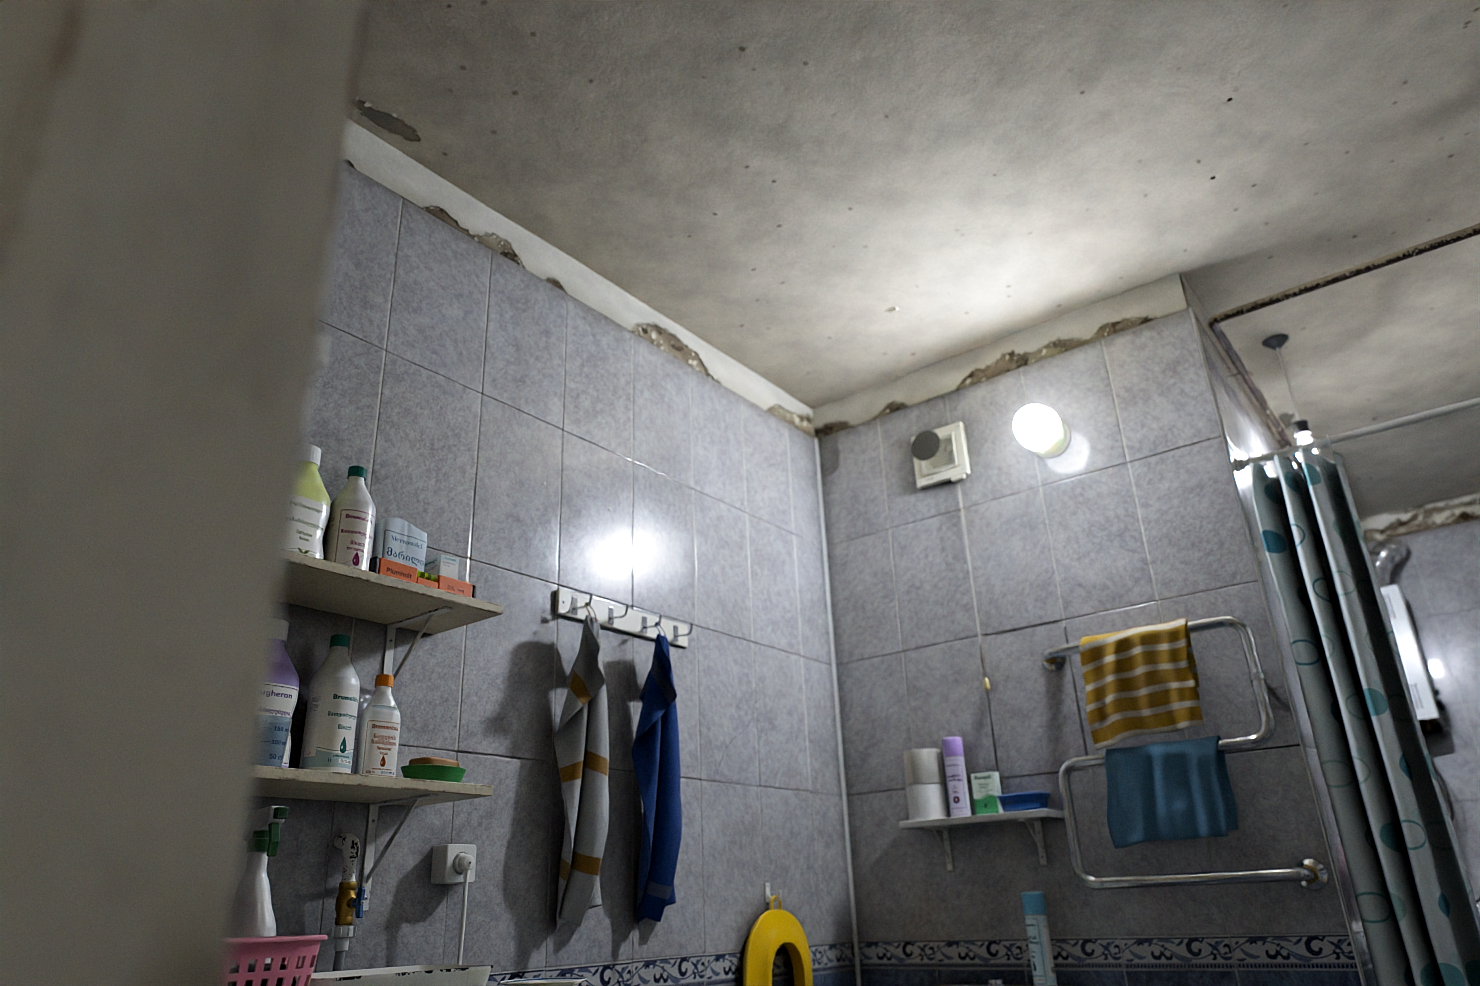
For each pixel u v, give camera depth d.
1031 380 3.021
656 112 2.197
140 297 0.338
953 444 3.096
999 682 2.810
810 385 3.372
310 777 1.490
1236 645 2.457
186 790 0.308
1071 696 2.673
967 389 3.154
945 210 2.544
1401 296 2.992
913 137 2.295
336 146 0.424
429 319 2.204
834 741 3.055
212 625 0.328
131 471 0.320
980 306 2.961
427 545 2.035
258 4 0.411
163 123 0.362
